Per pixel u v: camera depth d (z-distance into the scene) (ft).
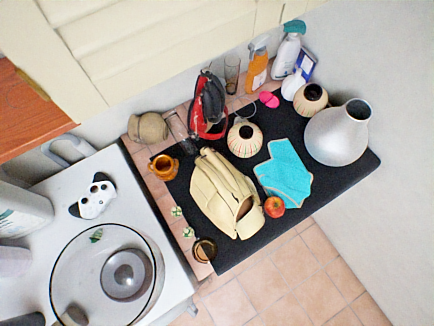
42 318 2.240
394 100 2.510
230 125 3.208
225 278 5.310
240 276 5.322
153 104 3.058
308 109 2.964
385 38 2.278
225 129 2.942
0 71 1.724
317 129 2.686
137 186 2.702
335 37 2.736
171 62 1.274
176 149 3.096
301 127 3.194
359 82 2.764
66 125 1.583
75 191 2.683
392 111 2.592
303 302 5.143
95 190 2.535
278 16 1.422
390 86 2.471
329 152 2.647
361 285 5.247
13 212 2.082
